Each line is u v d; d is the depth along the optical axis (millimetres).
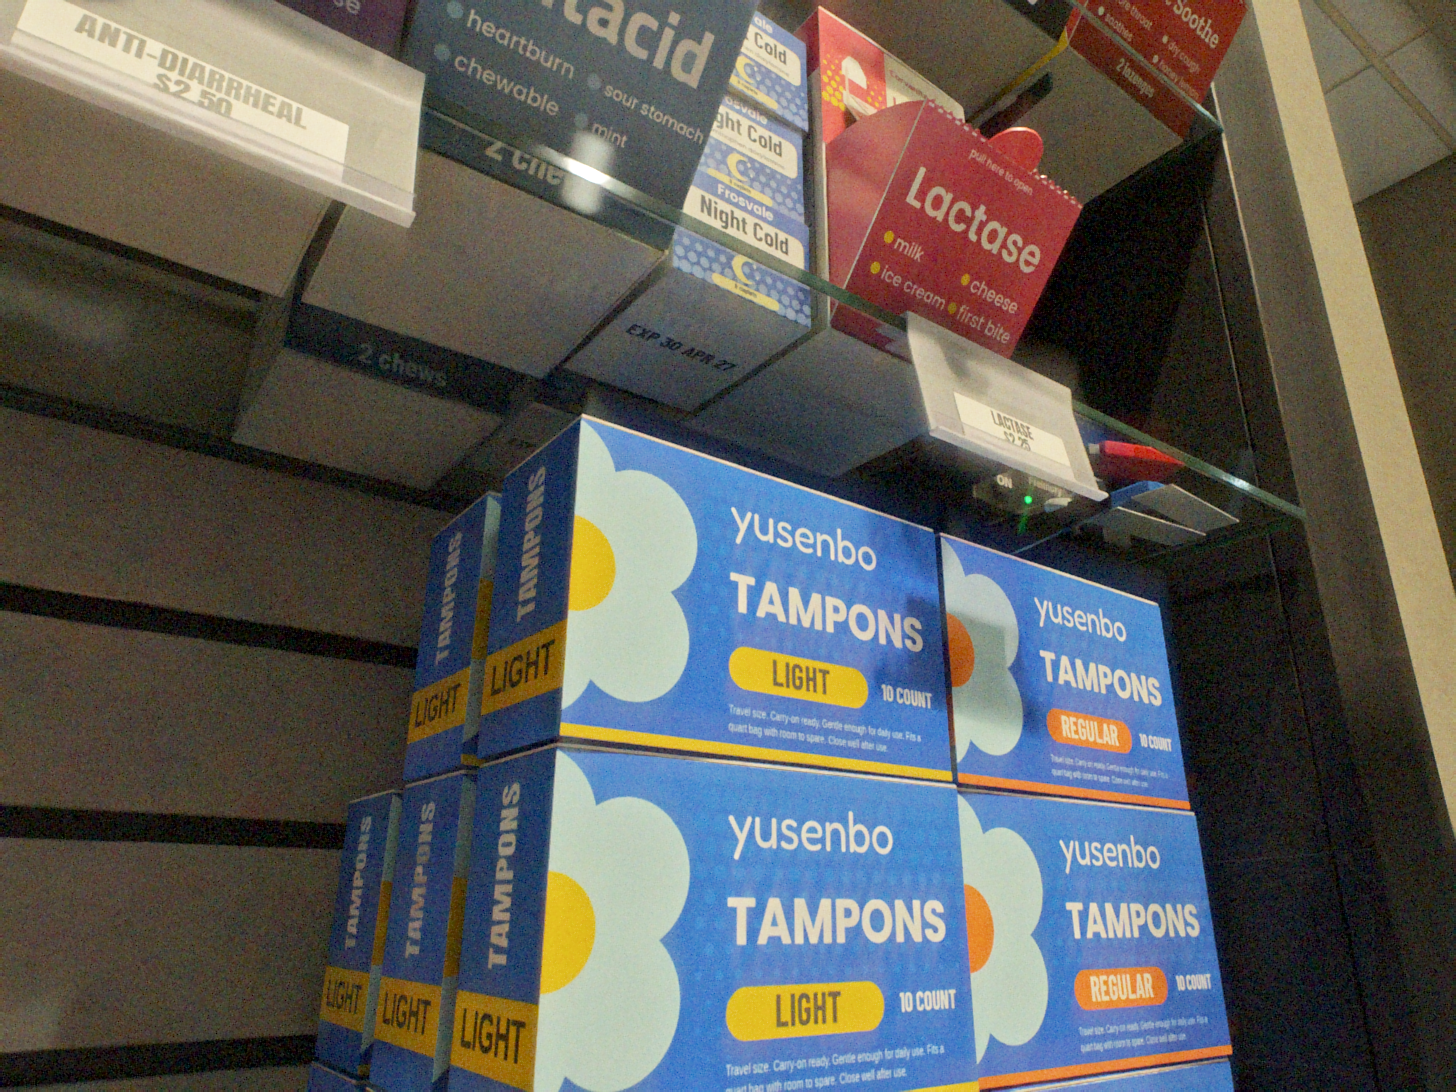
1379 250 2234
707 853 230
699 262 289
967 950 270
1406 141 2109
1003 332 346
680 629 243
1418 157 2153
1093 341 572
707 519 258
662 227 273
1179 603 493
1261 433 477
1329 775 420
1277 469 467
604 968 207
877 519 300
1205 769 465
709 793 235
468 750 262
